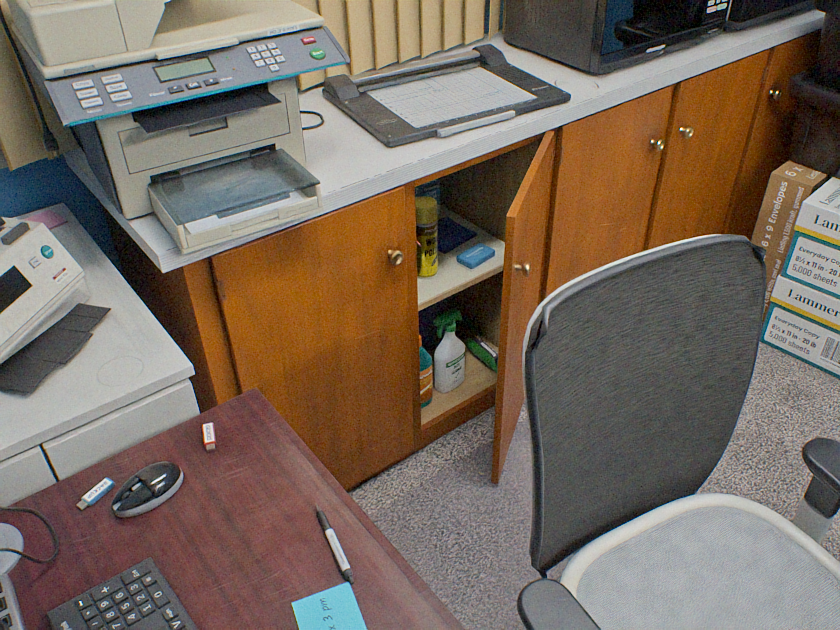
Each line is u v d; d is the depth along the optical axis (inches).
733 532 53.66
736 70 84.79
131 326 51.42
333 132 66.29
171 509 41.83
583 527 53.81
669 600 48.68
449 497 78.23
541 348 41.02
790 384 90.99
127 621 35.63
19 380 46.26
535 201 66.43
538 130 68.63
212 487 43.02
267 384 62.88
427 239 74.99
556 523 49.29
